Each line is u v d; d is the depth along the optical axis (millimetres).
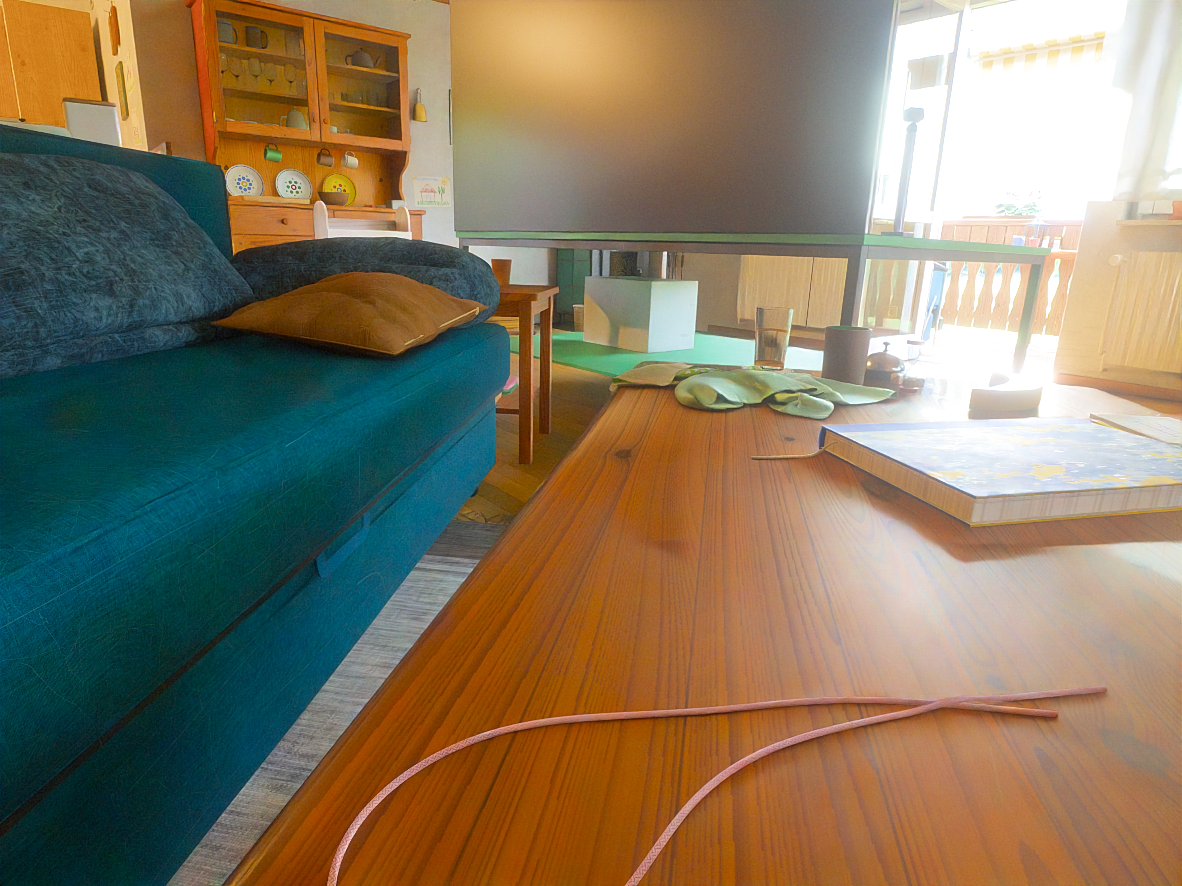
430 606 1262
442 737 290
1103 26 4797
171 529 588
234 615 700
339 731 932
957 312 5945
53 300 1039
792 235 1724
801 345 5027
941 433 712
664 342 2933
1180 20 3228
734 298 5457
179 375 1043
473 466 1759
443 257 1608
